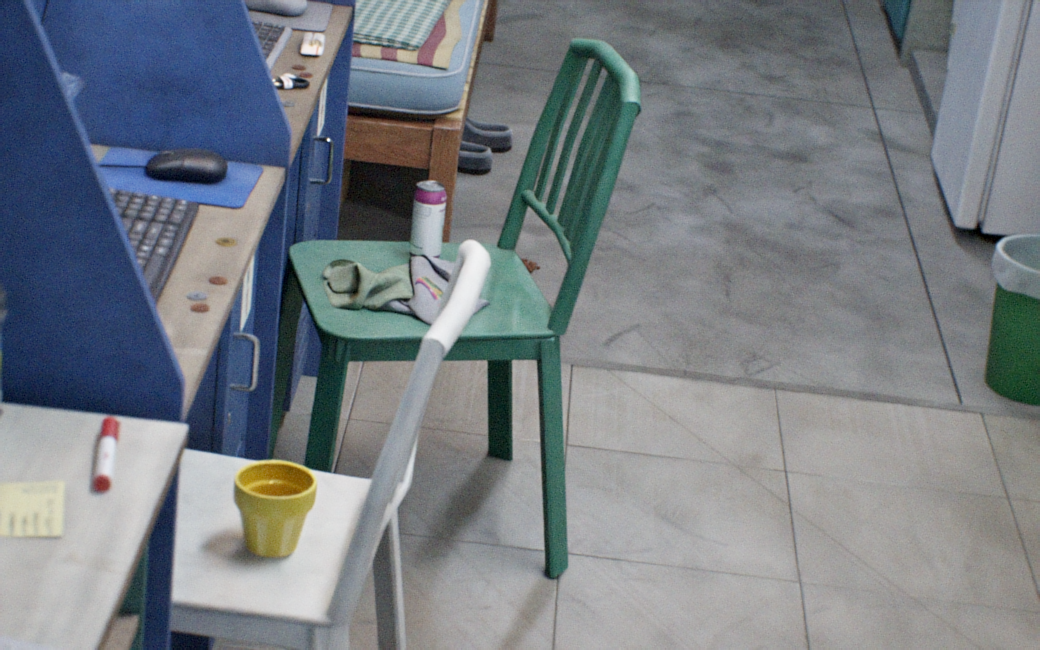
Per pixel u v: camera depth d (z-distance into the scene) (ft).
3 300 7.560
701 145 19.106
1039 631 12.369
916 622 12.308
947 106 18.501
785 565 12.718
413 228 12.398
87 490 7.478
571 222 11.999
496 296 12.149
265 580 9.248
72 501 7.402
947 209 18.289
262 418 11.309
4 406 7.959
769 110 20.156
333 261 12.193
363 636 11.585
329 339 11.546
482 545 12.556
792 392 14.810
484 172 17.891
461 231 16.771
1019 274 14.708
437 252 12.445
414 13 16.271
